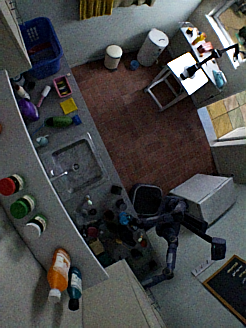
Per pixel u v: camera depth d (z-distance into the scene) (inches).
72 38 57.94
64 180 53.34
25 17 34.70
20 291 13.46
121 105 91.61
